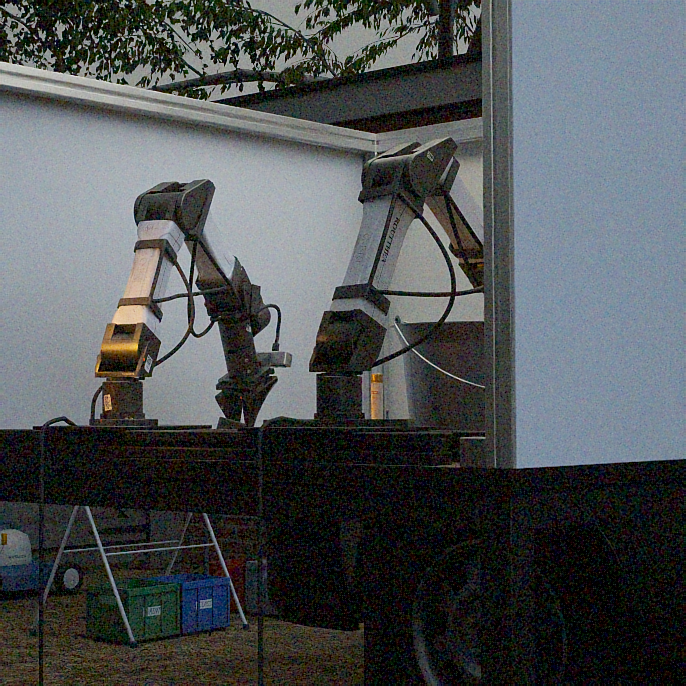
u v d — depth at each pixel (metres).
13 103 2.728
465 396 2.879
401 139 3.354
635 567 3.258
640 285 2.030
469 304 3.260
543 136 1.875
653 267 2.055
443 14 11.380
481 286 2.187
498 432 1.841
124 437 2.298
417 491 1.924
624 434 1.989
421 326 2.898
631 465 2.011
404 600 3.686
